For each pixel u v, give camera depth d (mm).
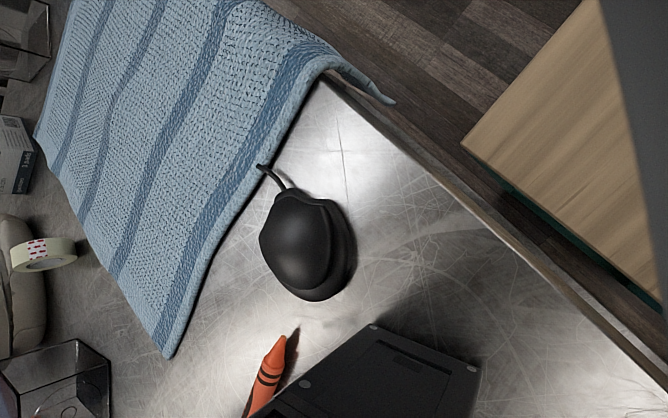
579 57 198
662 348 757
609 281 812
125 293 287
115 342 310
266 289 209
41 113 381
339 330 182
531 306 135
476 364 146
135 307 279
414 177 159
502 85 927
